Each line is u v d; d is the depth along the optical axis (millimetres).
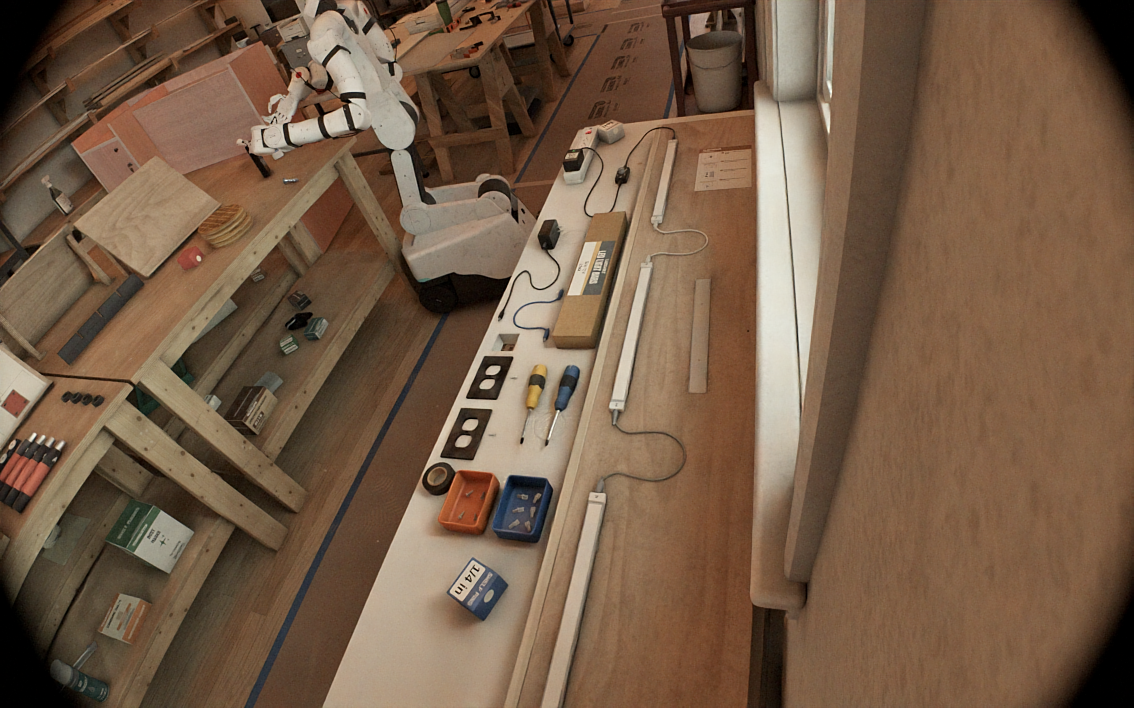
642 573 734
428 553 877
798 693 463
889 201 185
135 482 1867
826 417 282
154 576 1604
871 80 156
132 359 1442
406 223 2425
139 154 2915
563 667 662
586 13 5834
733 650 639
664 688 629
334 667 1559
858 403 259
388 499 1952
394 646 781
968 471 117
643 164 1572
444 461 1001
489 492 894
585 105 3976
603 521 801
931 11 132
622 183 1522
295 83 2040
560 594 742
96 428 1279
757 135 998
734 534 740
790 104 1051
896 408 186
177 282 1706
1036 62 79
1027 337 90
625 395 940
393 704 721
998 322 103
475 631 770
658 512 790
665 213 1308
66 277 1794
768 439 563
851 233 198
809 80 1023
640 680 642
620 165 1602
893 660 167
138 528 1509
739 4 2374
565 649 677
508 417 1036
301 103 3353
